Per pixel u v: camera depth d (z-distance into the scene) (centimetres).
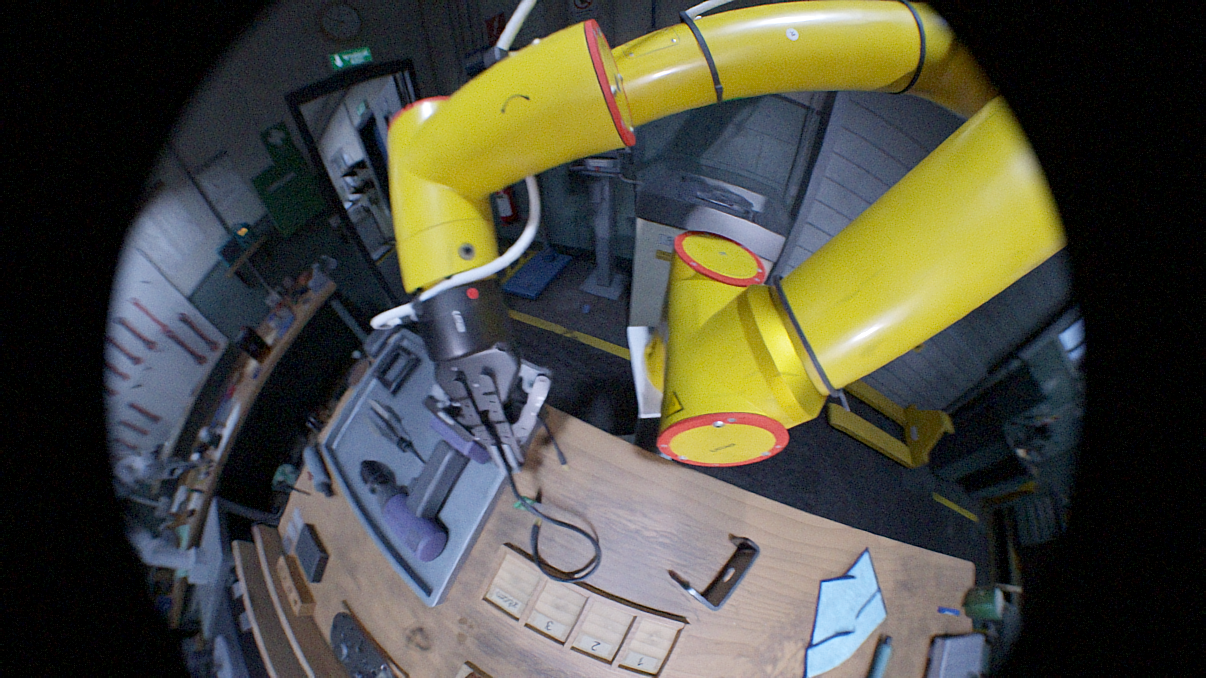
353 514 28.5
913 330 5.9
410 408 39.6
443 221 11.9
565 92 6.4
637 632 21.2
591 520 30.5
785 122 59.7
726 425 15.9
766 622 19.8
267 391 74.9
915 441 85.5
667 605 23.7
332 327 121.2
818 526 25.7
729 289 21.0
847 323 9.0
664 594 24.6
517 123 7.8
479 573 26.2
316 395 119.0
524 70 5.6
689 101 11.1
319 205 68.9
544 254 197.4
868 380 121.7
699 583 24.8
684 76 8.8
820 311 10.3
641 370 41.8
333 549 24.0
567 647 19.6
